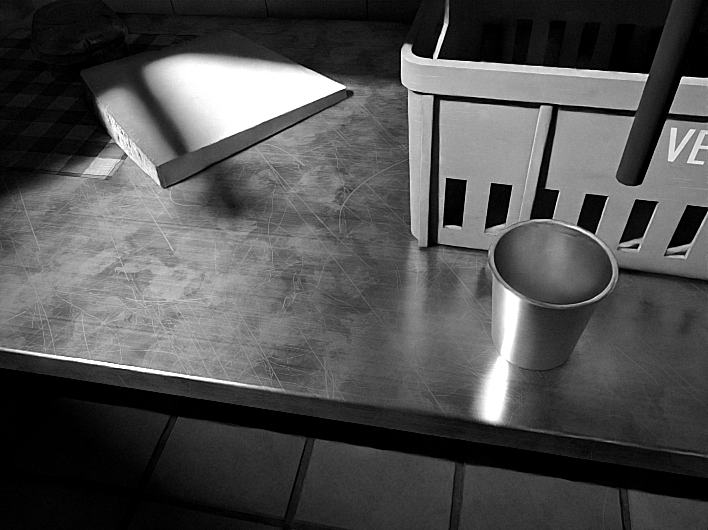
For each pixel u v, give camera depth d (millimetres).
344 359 434
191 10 896
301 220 541
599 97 371
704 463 375
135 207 567
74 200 580
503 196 541
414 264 495
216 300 480
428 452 593
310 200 560
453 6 577
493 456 586
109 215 561
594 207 524
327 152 611
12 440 628
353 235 524
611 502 549
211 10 890
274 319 463
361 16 851
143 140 590
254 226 539
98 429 631
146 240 534
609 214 440
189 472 592
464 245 501
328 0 843
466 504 555
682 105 362
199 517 561
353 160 600
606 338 434
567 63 652
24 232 551
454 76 385
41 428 635
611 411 393
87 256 524
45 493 585
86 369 452
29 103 712
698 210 514
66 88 732
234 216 550
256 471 589
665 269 465
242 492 575
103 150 635
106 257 522
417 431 419
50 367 462
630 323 442
